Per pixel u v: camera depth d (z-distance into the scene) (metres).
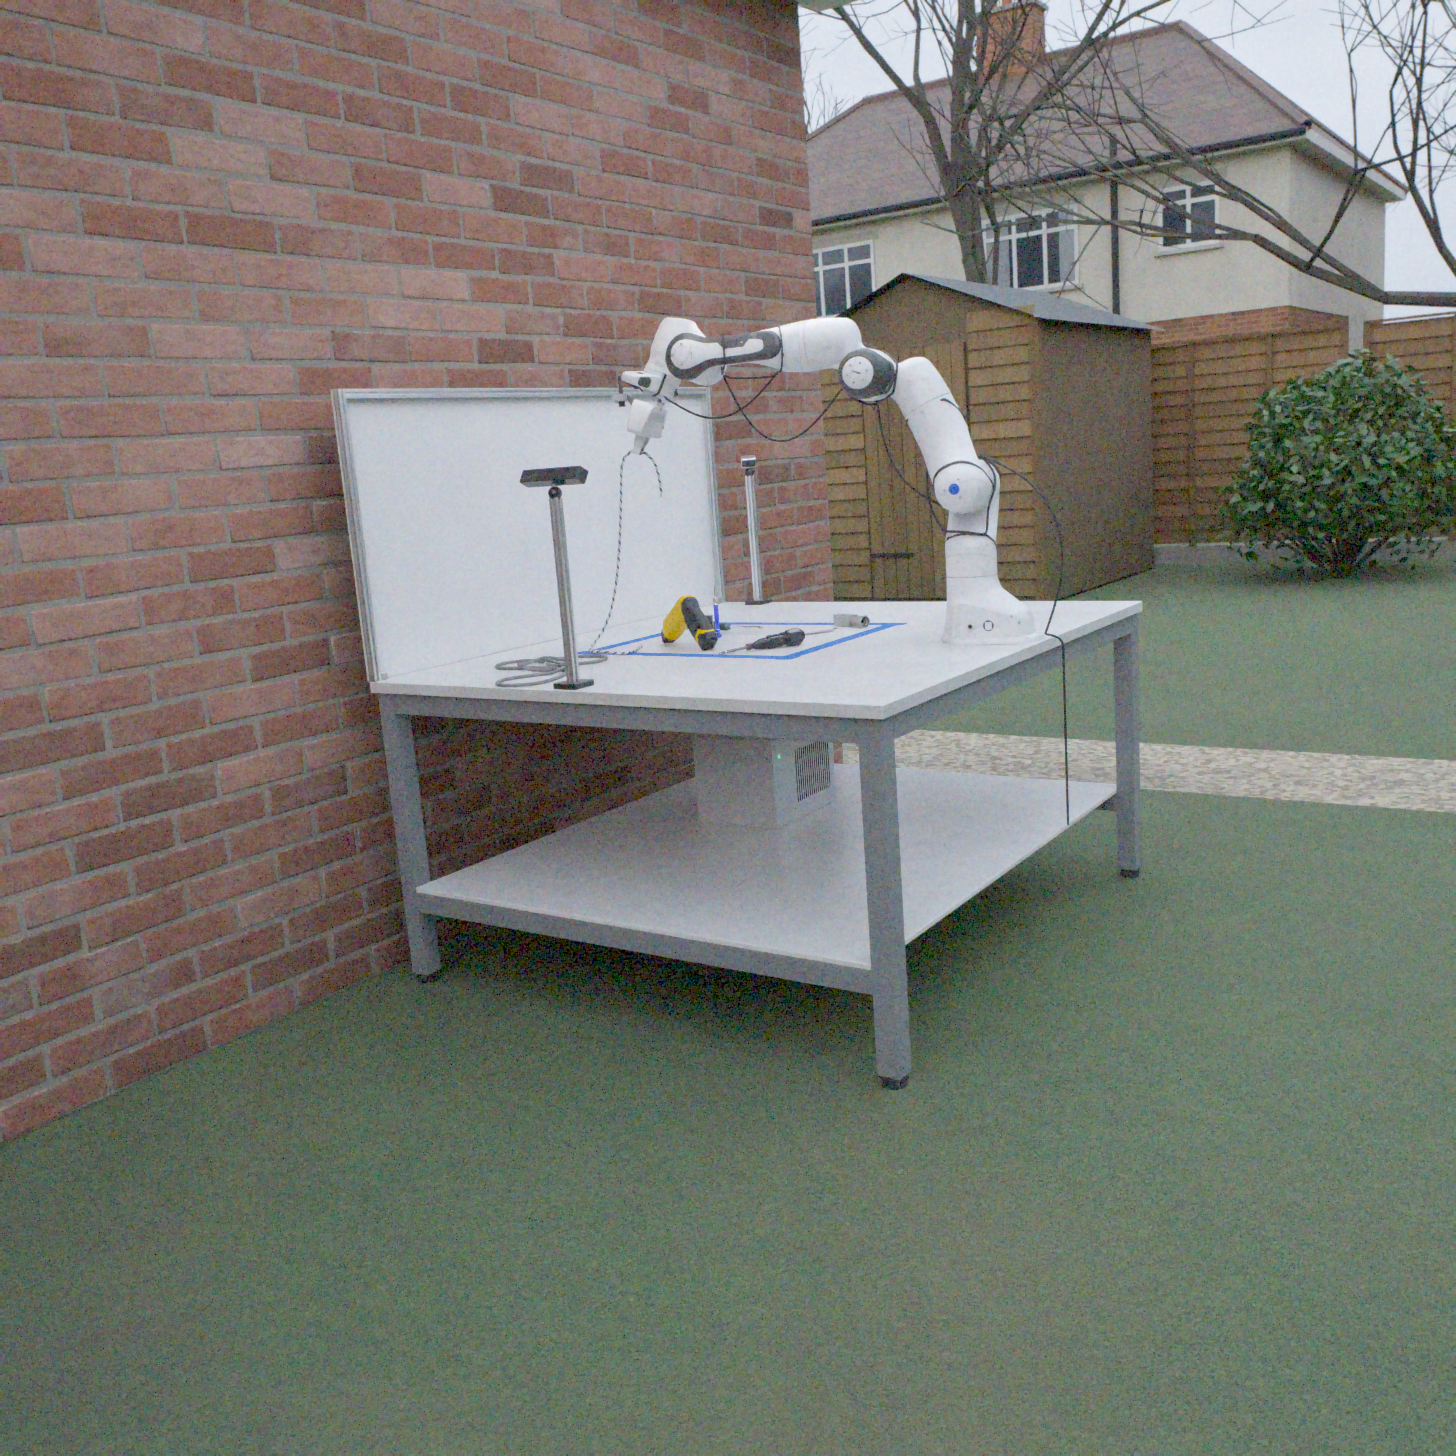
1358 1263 1.871
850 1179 2.185
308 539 3.024
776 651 3.040
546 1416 1.691
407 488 3.119
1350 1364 1.674
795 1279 1.932
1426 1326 1.732
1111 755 4.933
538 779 3.678
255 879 2.954
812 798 3.507
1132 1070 2.481
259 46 2.859
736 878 3.008
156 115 2.676
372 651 3.033
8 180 2.448
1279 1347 1.714
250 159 2.856
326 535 3.065
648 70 3.910
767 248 4.454
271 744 2.971
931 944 3.179
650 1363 1.776
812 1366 1.746
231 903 2.910
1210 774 4.563
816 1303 1.874
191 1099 2.660
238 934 2.928
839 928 2.645
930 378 2.890
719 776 3.444
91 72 2.567
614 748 3.937
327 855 3.109
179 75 2.713
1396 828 3.783
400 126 3.178
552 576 3.538
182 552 2.773
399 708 3.030
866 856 2.406
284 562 2.975
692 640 3.334
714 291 4.225
